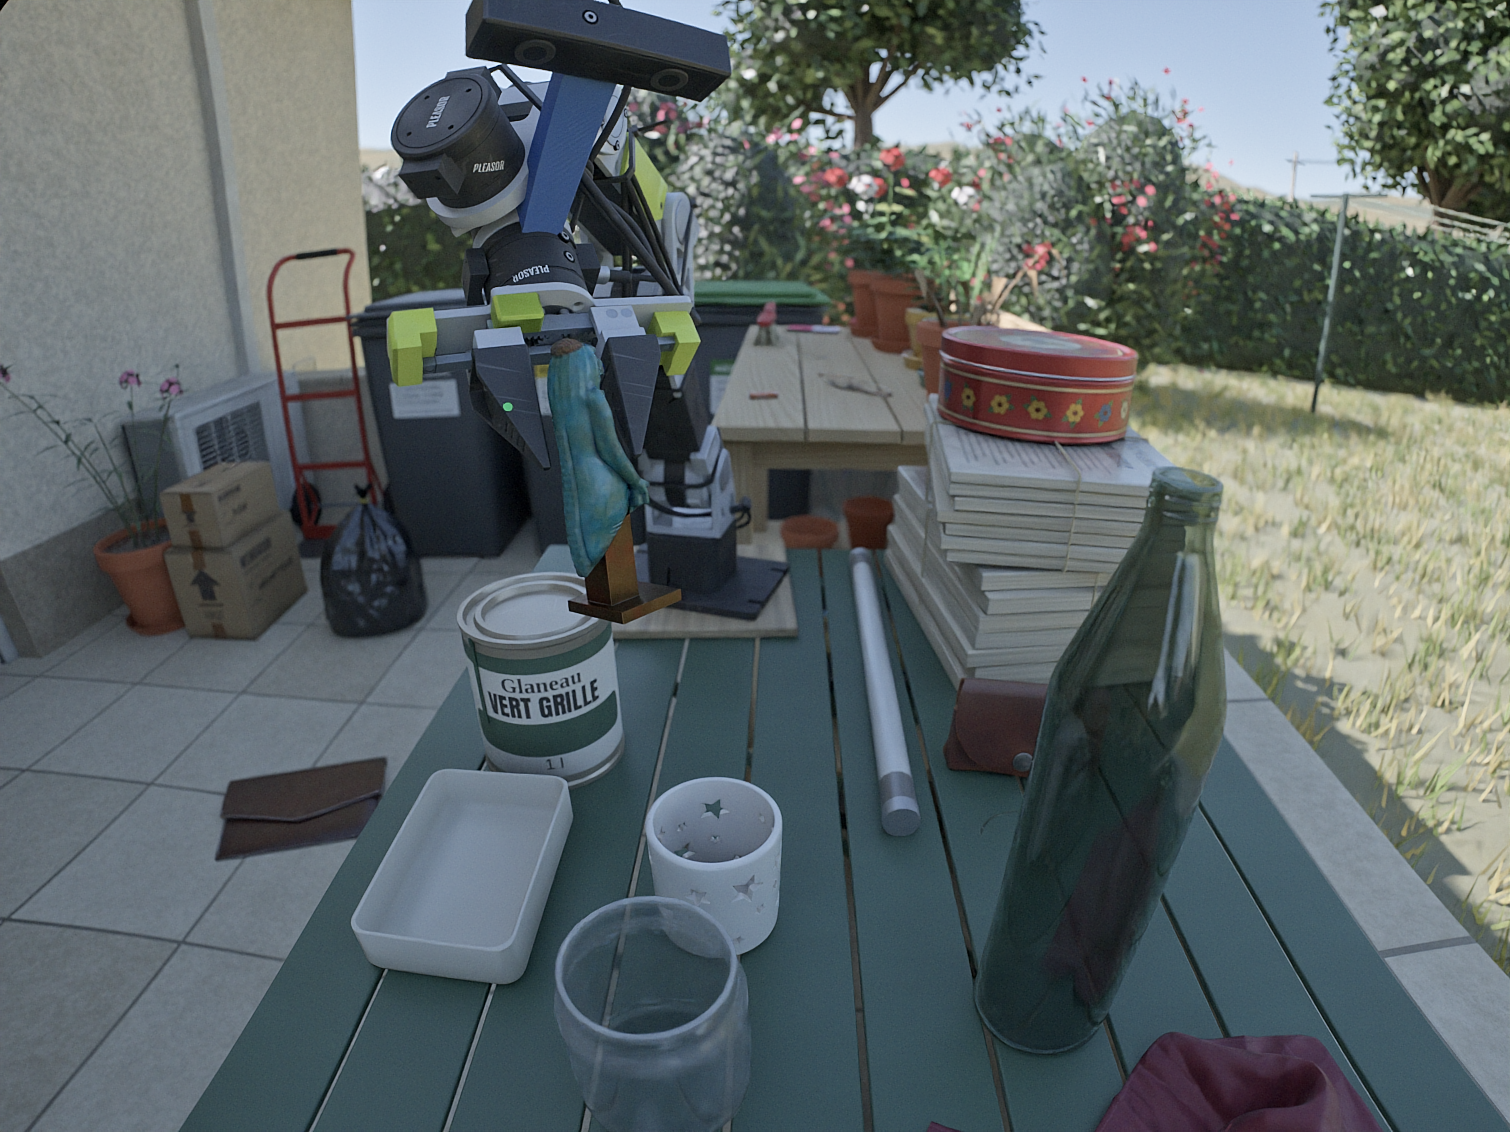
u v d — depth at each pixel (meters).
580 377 0.324
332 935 0.395
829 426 0.997
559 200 0.366
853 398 1.163
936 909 0.446
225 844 1.305
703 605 0.767
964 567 0.654
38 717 1.622
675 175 3.998
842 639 0.751
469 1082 0.323
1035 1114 0.316
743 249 4.135
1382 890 0.577
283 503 2.823
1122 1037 0.353
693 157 4.116
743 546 0.929
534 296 0.355
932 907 0.447
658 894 0.405
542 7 0.272
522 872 0.457
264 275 2.923
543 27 0.272
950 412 0.710
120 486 2.197
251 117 2.654
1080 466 0.606
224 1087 0.299
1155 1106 0.311
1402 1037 0.329
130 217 2.121
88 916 1.107
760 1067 0.346
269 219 2.896
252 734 1.655
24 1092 0.833
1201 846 0.484
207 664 1.924
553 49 0.285
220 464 2.135
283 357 3.148
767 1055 0.352
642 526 2.604
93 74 1.914
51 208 1.833
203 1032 0.948
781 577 0.836
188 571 1.955
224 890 1.209
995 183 4.481
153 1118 0.826
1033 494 0.587
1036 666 0.650
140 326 2.228
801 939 0.424
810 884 0.465
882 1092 0.332
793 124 4.099
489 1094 0.318
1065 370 0.629
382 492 2.849
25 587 1.832
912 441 0.999
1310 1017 0.348
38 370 1.843
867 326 1.816
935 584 0.739
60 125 1.831
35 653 1.876
